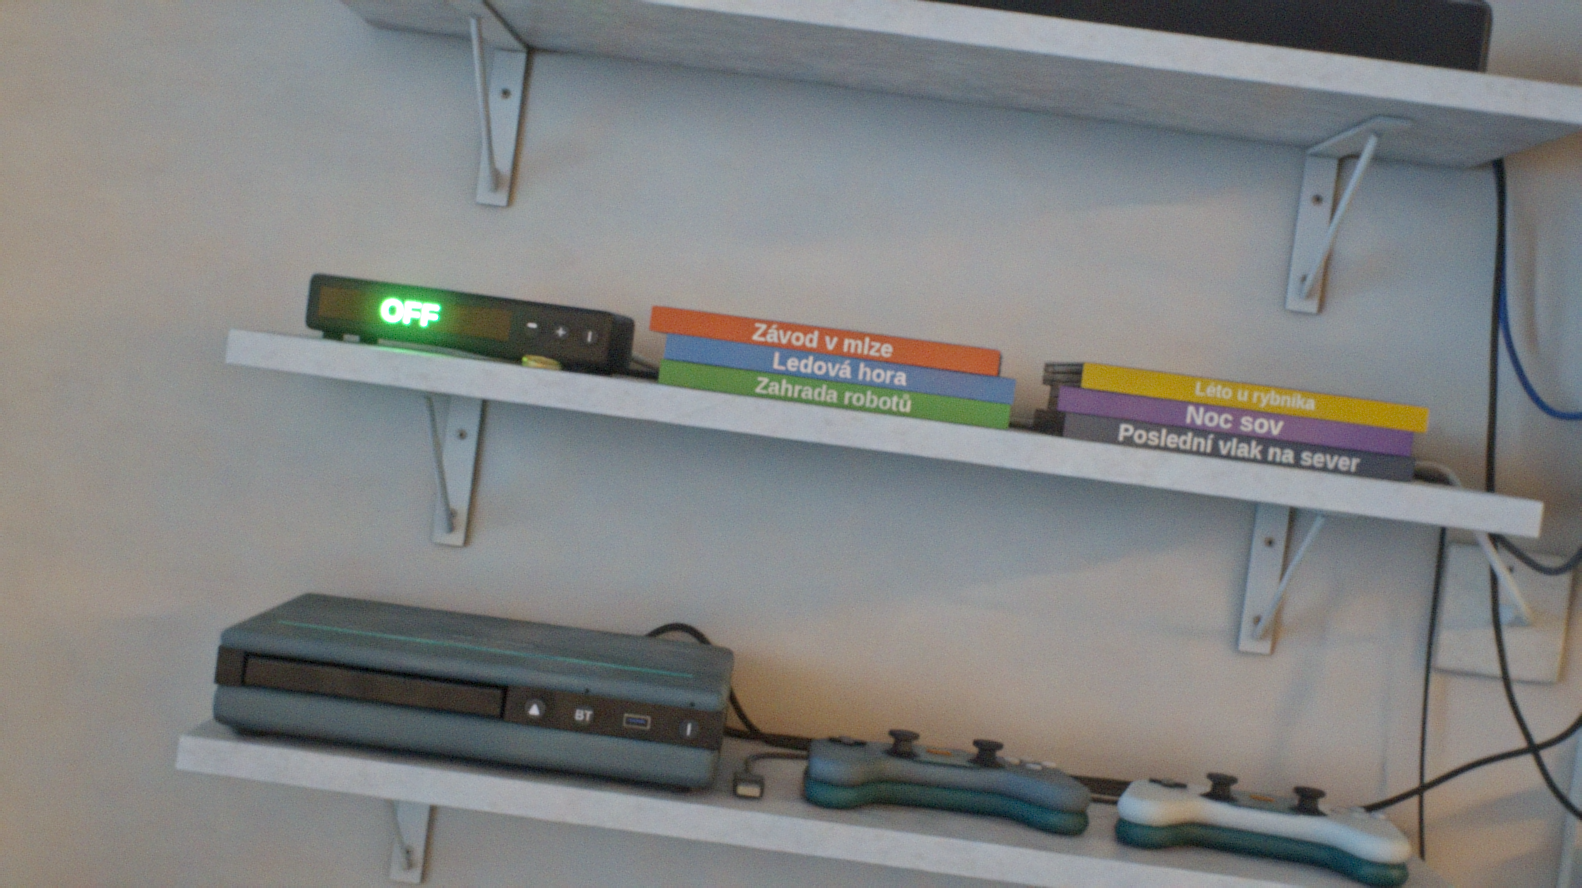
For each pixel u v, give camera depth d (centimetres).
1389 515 120.4
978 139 145.1
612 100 145.4
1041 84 131.5
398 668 122.6
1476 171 144.6
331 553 146.5
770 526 146.0
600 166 145.5
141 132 145.9
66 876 147.3
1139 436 124.5
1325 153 142.4
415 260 145.9
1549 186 144.6
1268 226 145.0
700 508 146.0
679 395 120.8
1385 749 145.8
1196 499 145.5
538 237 145.7
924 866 121.3
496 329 126.8
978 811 128.9
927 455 120.7
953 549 145.8
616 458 146.0
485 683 131.5
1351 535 145.4
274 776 121.7
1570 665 145.4
